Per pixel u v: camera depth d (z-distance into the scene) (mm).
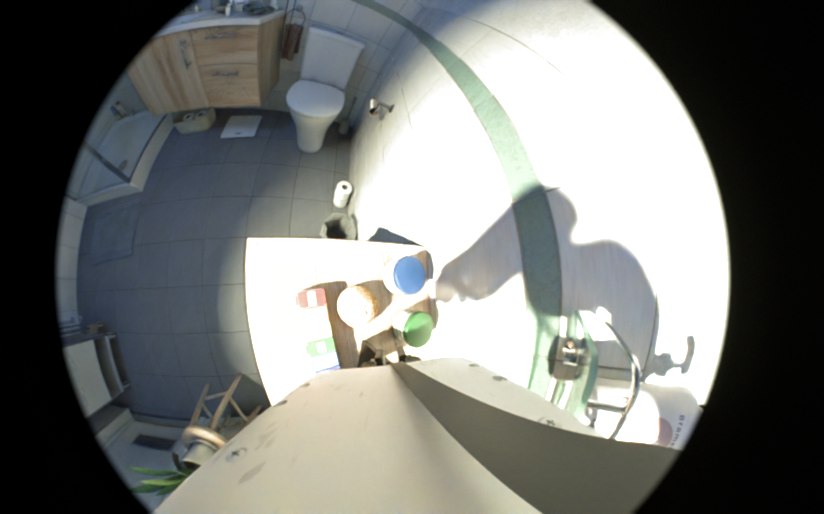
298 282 208
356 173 882
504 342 201
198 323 466
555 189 121
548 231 141
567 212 114
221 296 574
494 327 219
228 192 584
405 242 441
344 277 249
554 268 138
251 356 638
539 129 109
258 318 170
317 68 400
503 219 198
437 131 283
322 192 954
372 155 643
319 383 54
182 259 420
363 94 755
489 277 229
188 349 394
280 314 189
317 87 482
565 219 118
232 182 592
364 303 228
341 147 1035
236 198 622
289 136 784
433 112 278
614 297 68
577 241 108
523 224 171
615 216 60
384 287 291
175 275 387
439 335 334
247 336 644
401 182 439
